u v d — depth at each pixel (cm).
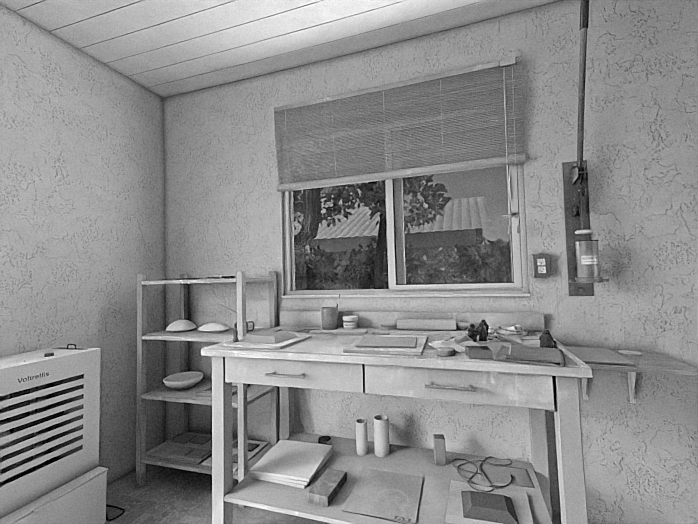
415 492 145.1
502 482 151.5
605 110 165.4
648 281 158.2
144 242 232.1
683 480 152.8
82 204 196.4
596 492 162.4
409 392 123.9
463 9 175.4
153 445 233.5
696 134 154.6
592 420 163.5
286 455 171.0
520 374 112.9
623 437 159.6
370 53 203.1
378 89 194.5
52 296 180.9
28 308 171.3
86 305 196.2
